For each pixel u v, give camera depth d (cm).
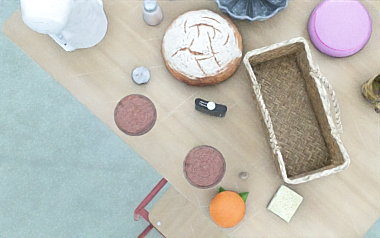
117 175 204.0
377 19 145.2
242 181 139.7
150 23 144.0
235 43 137.3
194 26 135.9
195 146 141.1
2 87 209.4
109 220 201.7
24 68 210.4
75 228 201.5
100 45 145.3
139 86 143.6
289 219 136.4
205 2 146.6
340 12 141.6
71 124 207.0
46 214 202.4
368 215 138.0
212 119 142.1
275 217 138.3
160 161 140.7
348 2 141.8
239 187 139.4
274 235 137.6
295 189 139.2
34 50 145.4
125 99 133.8
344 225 137.8
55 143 206.1
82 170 204.5
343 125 141.3
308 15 145.7
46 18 107.6
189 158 131.5
